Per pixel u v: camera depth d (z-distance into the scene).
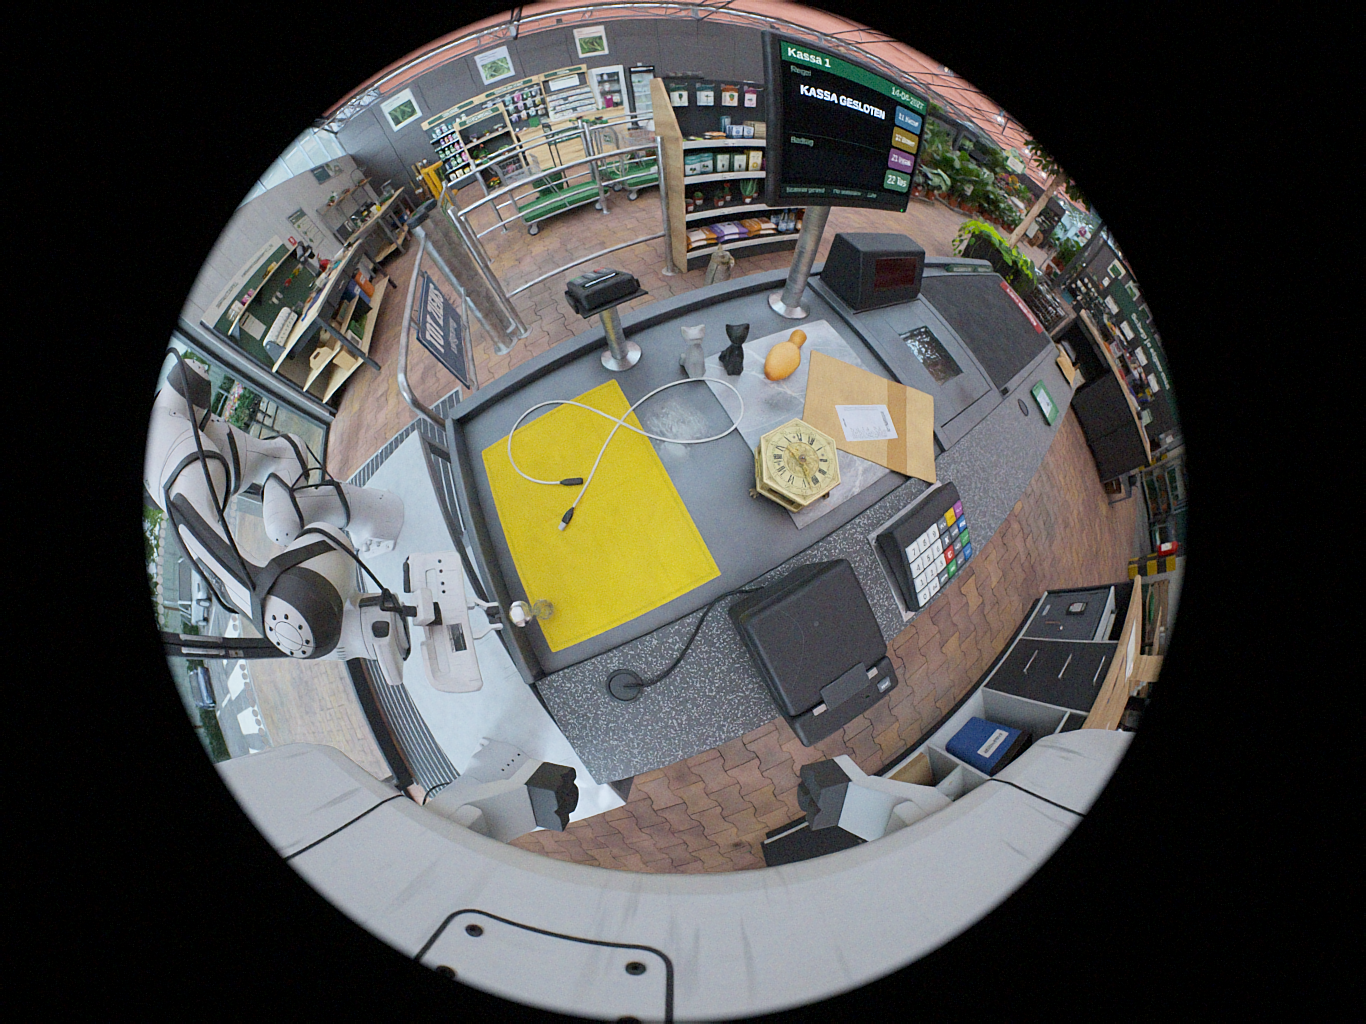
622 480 0.503
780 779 1.039
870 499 0.468
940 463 0.460
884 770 0.950
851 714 0.270
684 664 0.421
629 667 0.425
